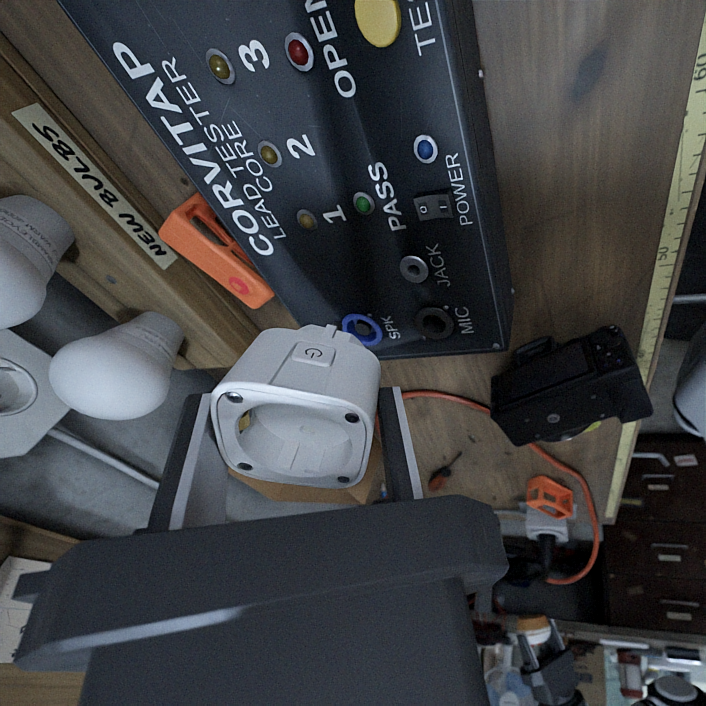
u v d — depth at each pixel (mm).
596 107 206
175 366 385
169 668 78
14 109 215
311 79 162
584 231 262
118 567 84
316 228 219
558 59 192
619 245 267
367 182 194
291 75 162
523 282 301
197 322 327
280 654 83
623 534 1477
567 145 222
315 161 189
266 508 556
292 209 211
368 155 184
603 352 292
